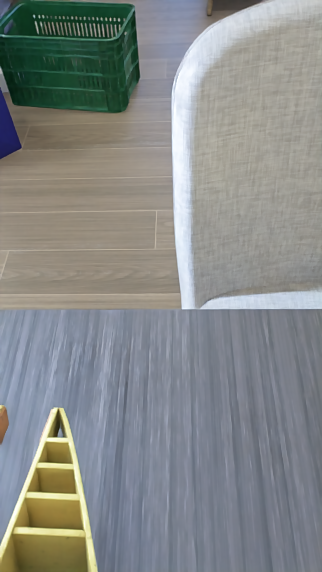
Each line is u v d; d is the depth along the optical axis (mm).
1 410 210
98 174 1653
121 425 304
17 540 152
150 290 1311
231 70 494
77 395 319
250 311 356
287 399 310
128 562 255
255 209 614
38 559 157
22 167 1701
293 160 575
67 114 1912
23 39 1730
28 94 2001
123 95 1869
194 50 498
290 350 333
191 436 297
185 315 356
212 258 658
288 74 508
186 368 328
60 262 1396
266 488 275
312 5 472
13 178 1663
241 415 304
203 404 310
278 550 255
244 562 252
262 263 684
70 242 1447
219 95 509
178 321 353
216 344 339
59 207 1552
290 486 275
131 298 1297
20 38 1730
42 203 1570
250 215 619
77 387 323
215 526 264
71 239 1455
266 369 324
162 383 322
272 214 623
